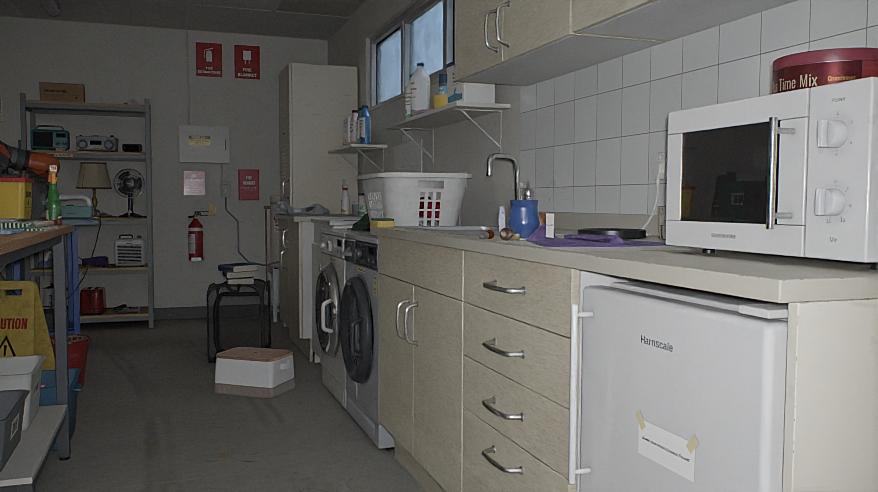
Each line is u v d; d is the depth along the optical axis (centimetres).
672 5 179.7
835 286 100.2
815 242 115.2
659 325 126.3
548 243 174.3
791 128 118.5
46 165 504.9
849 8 161.1
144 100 636.0
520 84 301.5
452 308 218.7
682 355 120.8
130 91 632.1
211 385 419.8
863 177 107.1
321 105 564.7
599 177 255.5
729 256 139.1
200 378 436.2
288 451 309.8
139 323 629.9
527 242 182.5
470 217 366.8
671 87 218.3
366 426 323.6
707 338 115.1
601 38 216.2
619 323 137.6
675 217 146.9
